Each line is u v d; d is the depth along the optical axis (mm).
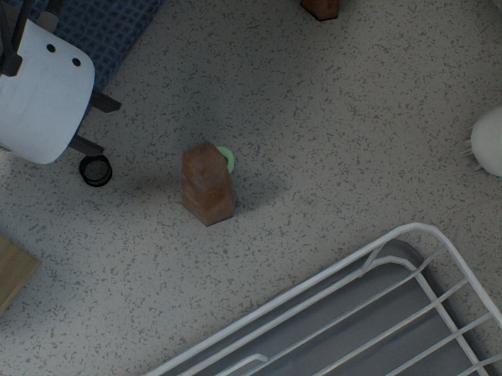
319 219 601
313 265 590
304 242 595
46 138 476
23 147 476
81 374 564
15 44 441
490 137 576
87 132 619
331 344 572
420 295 583
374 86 634
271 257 592
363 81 635
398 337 574
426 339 574
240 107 627
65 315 577
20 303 579
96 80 619
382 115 627
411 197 607
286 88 632
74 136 495
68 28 632
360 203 605
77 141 496
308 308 579
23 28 443
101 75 620
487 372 566
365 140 620
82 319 576
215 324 576
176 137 619
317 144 619
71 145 508
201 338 573
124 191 605
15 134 469
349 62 640
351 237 597
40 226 596
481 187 611
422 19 653
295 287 475
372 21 651
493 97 633
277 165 613
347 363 568
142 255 591
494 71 640
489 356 573
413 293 583
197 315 578
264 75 635
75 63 484
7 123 464
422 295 583
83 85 485
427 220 602
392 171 613
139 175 609
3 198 602
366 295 582
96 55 625
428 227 487
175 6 653
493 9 656
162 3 644
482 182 612
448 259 593
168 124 622
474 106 630
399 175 612
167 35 645
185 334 574
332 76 636
